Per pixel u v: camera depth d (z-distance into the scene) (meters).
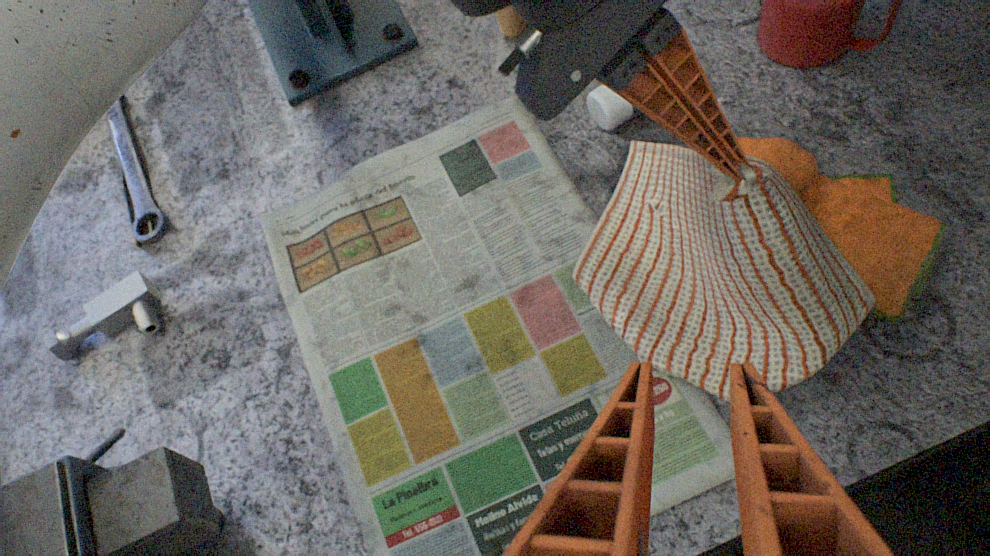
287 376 0.664
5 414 0.720
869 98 0.647
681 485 0.543
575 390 0.594
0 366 0.747
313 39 0.827
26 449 0.696
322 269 0.691
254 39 0.868
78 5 0.308
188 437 0.661
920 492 1.224
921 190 0.600
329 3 0.800
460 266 0.670
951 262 0.570
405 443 0.609
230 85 0.844
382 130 0.762
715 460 0.546
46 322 0.757
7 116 0.287
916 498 1.248
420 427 0.612
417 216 0.702
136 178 0.795
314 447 0.628
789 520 0.094
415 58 0.795
